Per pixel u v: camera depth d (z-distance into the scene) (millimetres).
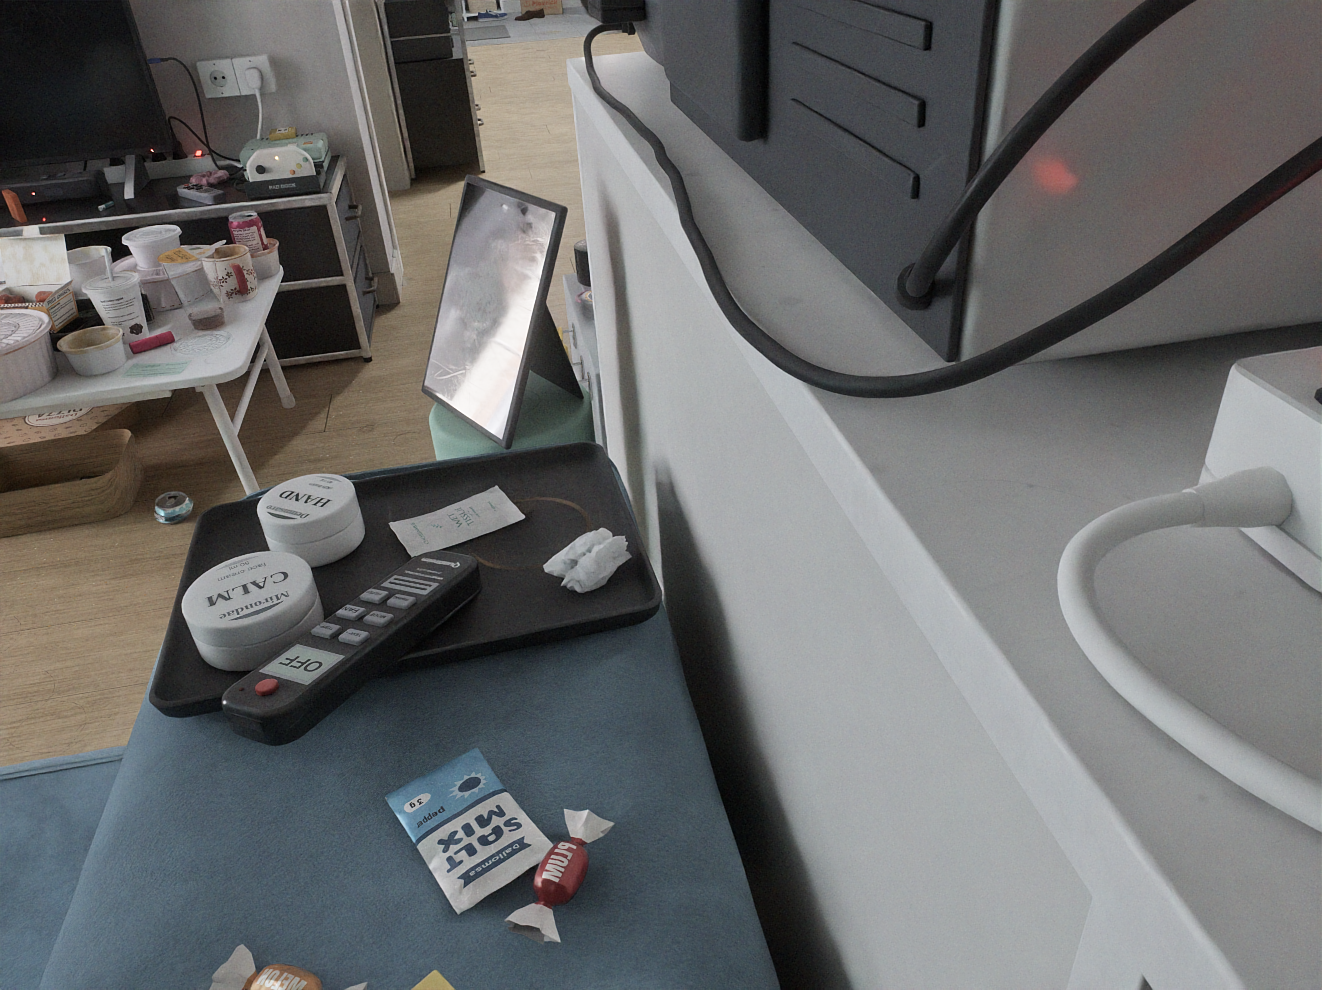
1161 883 174
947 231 276
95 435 2019
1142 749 198
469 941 414
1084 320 280
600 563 590
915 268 294
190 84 2426
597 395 1177
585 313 1294
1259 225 304
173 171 2452
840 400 331
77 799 774
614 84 832
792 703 442
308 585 565
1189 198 295
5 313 1736
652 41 790
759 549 461
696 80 525
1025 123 252
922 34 290
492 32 7424
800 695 425
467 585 584
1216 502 237
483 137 4498
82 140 2325
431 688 545
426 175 3984
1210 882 172
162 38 2364
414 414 2212
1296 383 241
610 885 433
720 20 458
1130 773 193
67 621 1650
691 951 407
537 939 409
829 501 341
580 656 561
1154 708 196
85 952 436
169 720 550
